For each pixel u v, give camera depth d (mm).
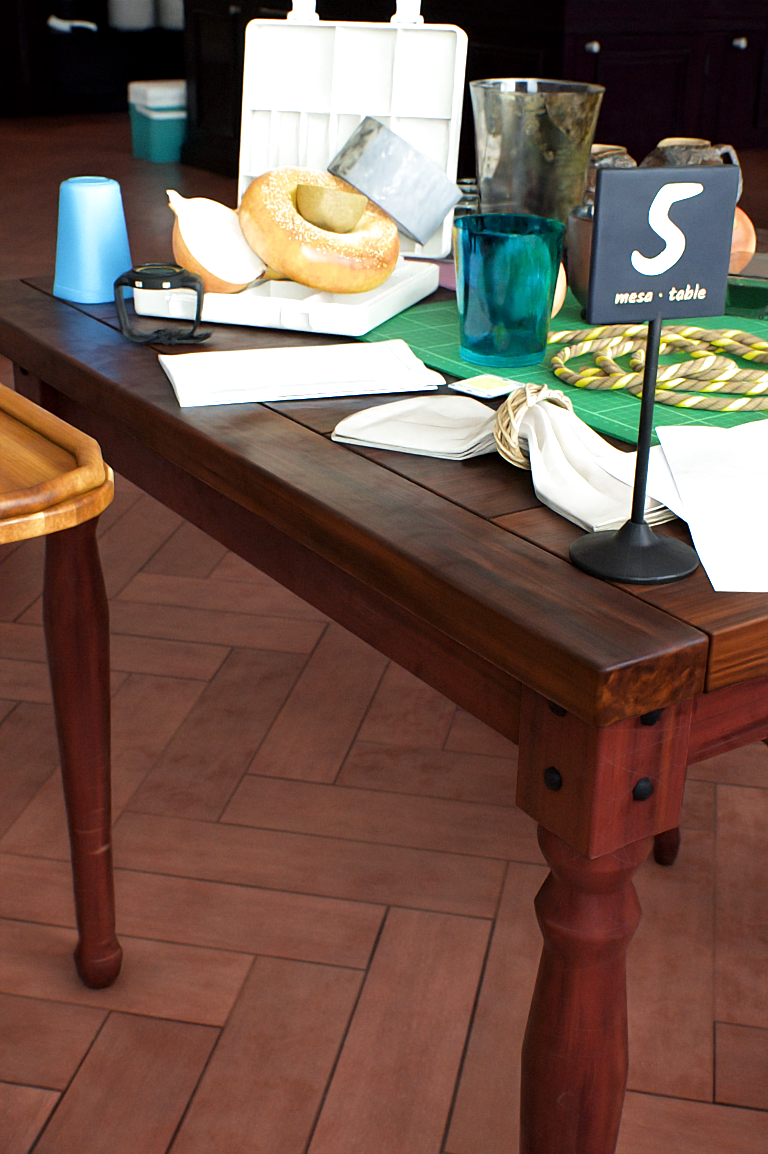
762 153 7923
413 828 1947
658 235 744
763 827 1966
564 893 850
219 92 6751
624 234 738
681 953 1721
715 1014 1625
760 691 863
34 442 917
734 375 1091
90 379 1137
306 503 897
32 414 935
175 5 8988
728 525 842
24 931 1733
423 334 1242
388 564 834
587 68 4916
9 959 1686
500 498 899
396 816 1972
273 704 2247
